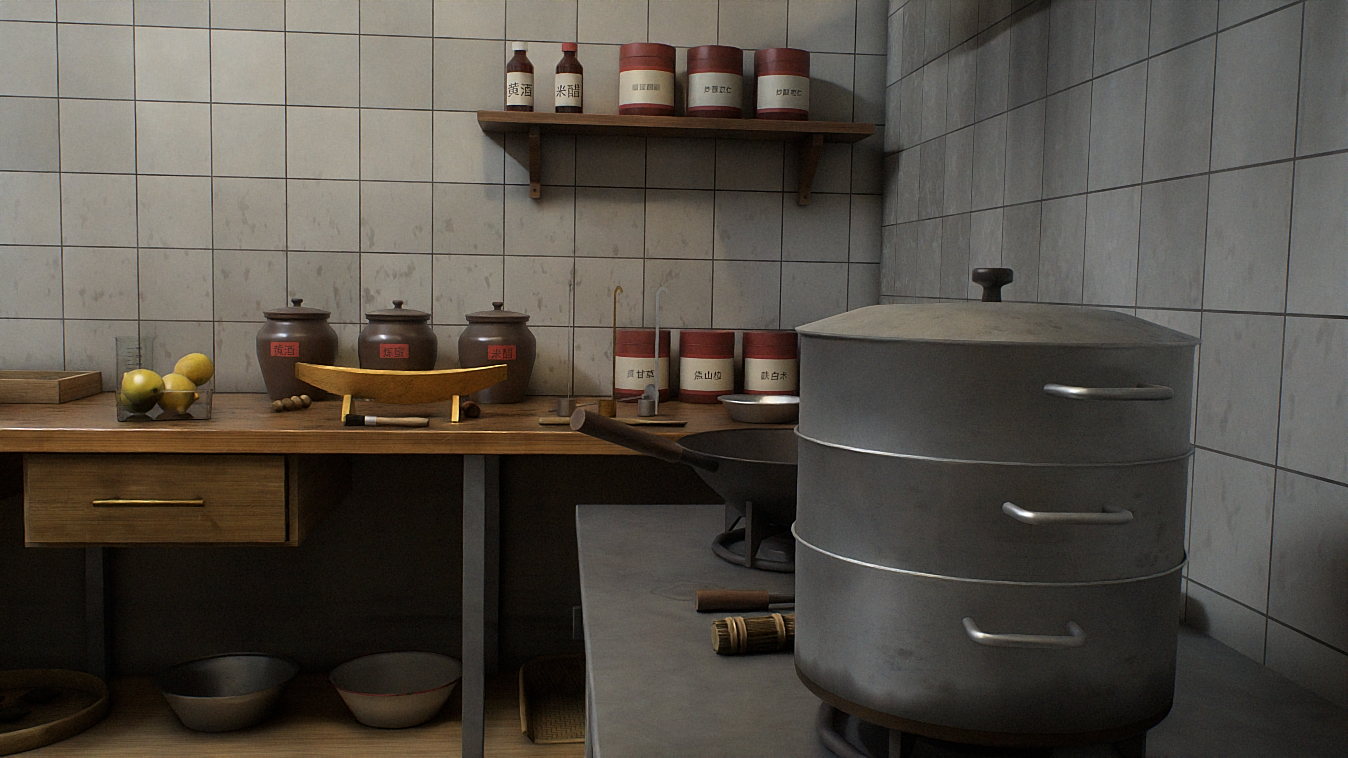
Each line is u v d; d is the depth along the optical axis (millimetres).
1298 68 1134
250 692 2160
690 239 2554
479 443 1946
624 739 957
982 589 811
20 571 2479
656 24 2510
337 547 2540
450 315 2516
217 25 2422
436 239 2501
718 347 2431
